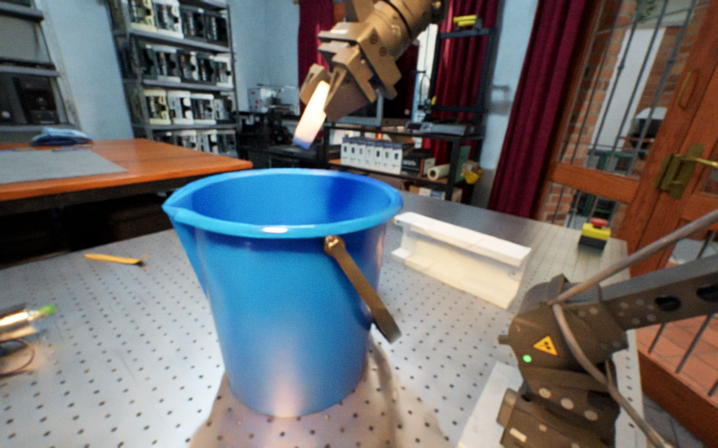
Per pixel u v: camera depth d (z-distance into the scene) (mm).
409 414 387
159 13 2438
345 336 352
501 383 426
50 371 421
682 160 1166
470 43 2181
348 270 271
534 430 313
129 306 561
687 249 3028
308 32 3044
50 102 2045
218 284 313
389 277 706
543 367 298
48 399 382
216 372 433
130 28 2264
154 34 2393
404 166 2093
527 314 296
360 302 349
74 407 374
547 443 307
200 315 547
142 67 2422
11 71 1870
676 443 1165
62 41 2234
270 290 293
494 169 2436
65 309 545
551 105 1713
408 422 377
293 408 369
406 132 2019
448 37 1988
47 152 1243
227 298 313
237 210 453
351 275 273
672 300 271
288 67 3446
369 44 286
